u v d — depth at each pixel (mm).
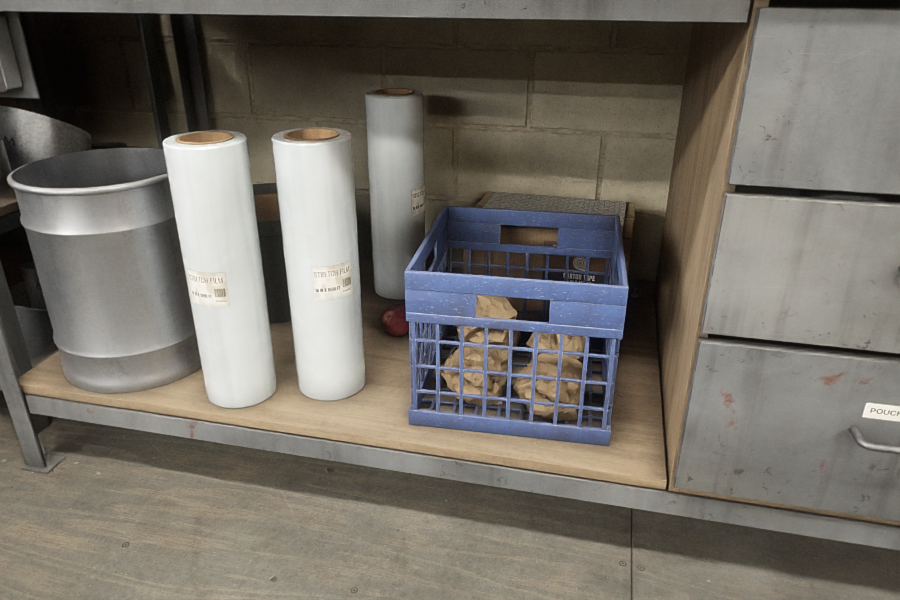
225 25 1686
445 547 1168
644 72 1512
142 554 1154
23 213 1147
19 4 951
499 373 1093
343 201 1095
